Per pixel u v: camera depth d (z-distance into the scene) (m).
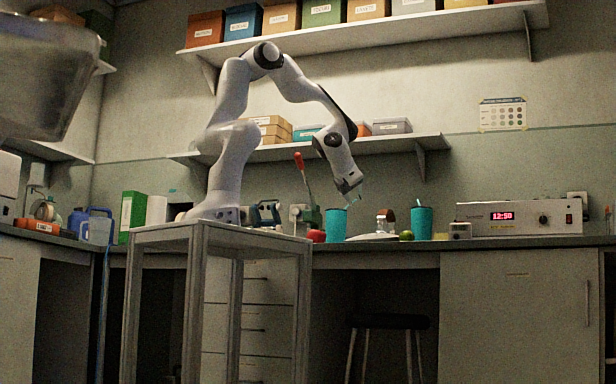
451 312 2.197
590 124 2.697
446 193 2.892
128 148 3.650
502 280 2.152
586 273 2.047
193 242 1.889
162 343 3.310
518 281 2.130
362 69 3.173
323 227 3.089
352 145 2.936
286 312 2.432
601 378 1.979
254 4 3.217
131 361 2.054
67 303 2.832
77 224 3.242
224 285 2.557
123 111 3.722
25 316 2.409
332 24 3.018
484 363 2.119
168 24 3.723
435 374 2.722
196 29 3.332
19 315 2.380
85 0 3.673
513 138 2.820
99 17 3.458
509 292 2.134
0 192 2.407
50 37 0.781
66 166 3.357
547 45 2.836
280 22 3.137
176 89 3.597
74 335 2.782
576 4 2.816
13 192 2.470
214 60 3.401
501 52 2.916
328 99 2.436
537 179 2.745
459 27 2.913
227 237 1.956
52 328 2.841
